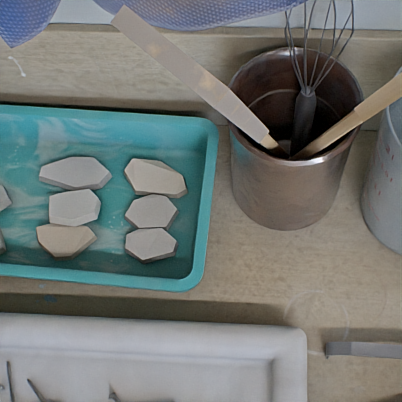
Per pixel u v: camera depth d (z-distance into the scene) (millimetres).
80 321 615
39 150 751
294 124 654
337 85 591
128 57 649
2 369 621
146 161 719
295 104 658
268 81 617
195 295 671
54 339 610
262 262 681
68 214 694
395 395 618
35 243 704
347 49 610
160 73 670
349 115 459
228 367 607
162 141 723
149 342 601
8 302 682
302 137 665
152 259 680
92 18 618
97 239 701
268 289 669
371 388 622
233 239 693
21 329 613
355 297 659
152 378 608
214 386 601
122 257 691
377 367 630
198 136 706
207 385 602
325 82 603
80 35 623
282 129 705
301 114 628
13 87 717
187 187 719
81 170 722
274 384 584
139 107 733
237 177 638
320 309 657
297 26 604
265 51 622
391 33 594
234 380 602
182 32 611
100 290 681
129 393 604
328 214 697
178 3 467
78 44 636
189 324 610
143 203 701
